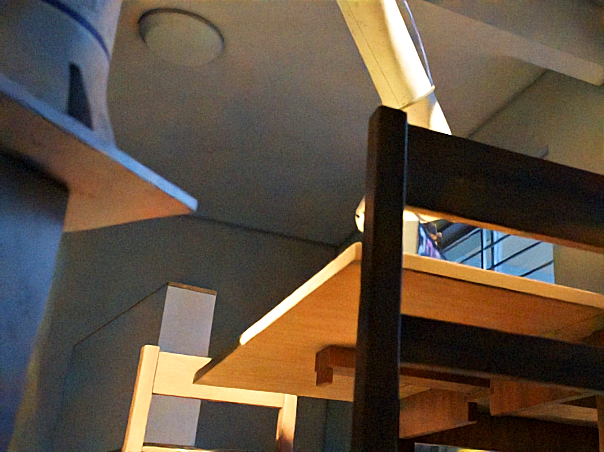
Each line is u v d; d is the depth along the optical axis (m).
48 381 4.676
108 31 0.676
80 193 0.647
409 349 0.746
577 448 1.794
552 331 1.081
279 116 4.132
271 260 5.578
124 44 3.607
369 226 0.780
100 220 0.699
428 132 0.847
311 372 1.383
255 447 5.090
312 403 5.364
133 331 2.963
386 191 0.788
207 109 4.096
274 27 3.439
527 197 0.876
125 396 2.827
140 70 3.793
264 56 3.640
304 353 1.251
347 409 5.050
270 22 3.408
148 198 0.651
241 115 4.138
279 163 4.634
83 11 0.641
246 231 5.564
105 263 5.044
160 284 5.157
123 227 5.173
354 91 3.883
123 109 4.134
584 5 3.201
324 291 0.947
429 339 0.759
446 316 1.033
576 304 0.967
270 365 1.338
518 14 3.001
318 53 3.601
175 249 5.282
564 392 1.119
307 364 1.324
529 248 3.589
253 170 4.732
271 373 1.398
